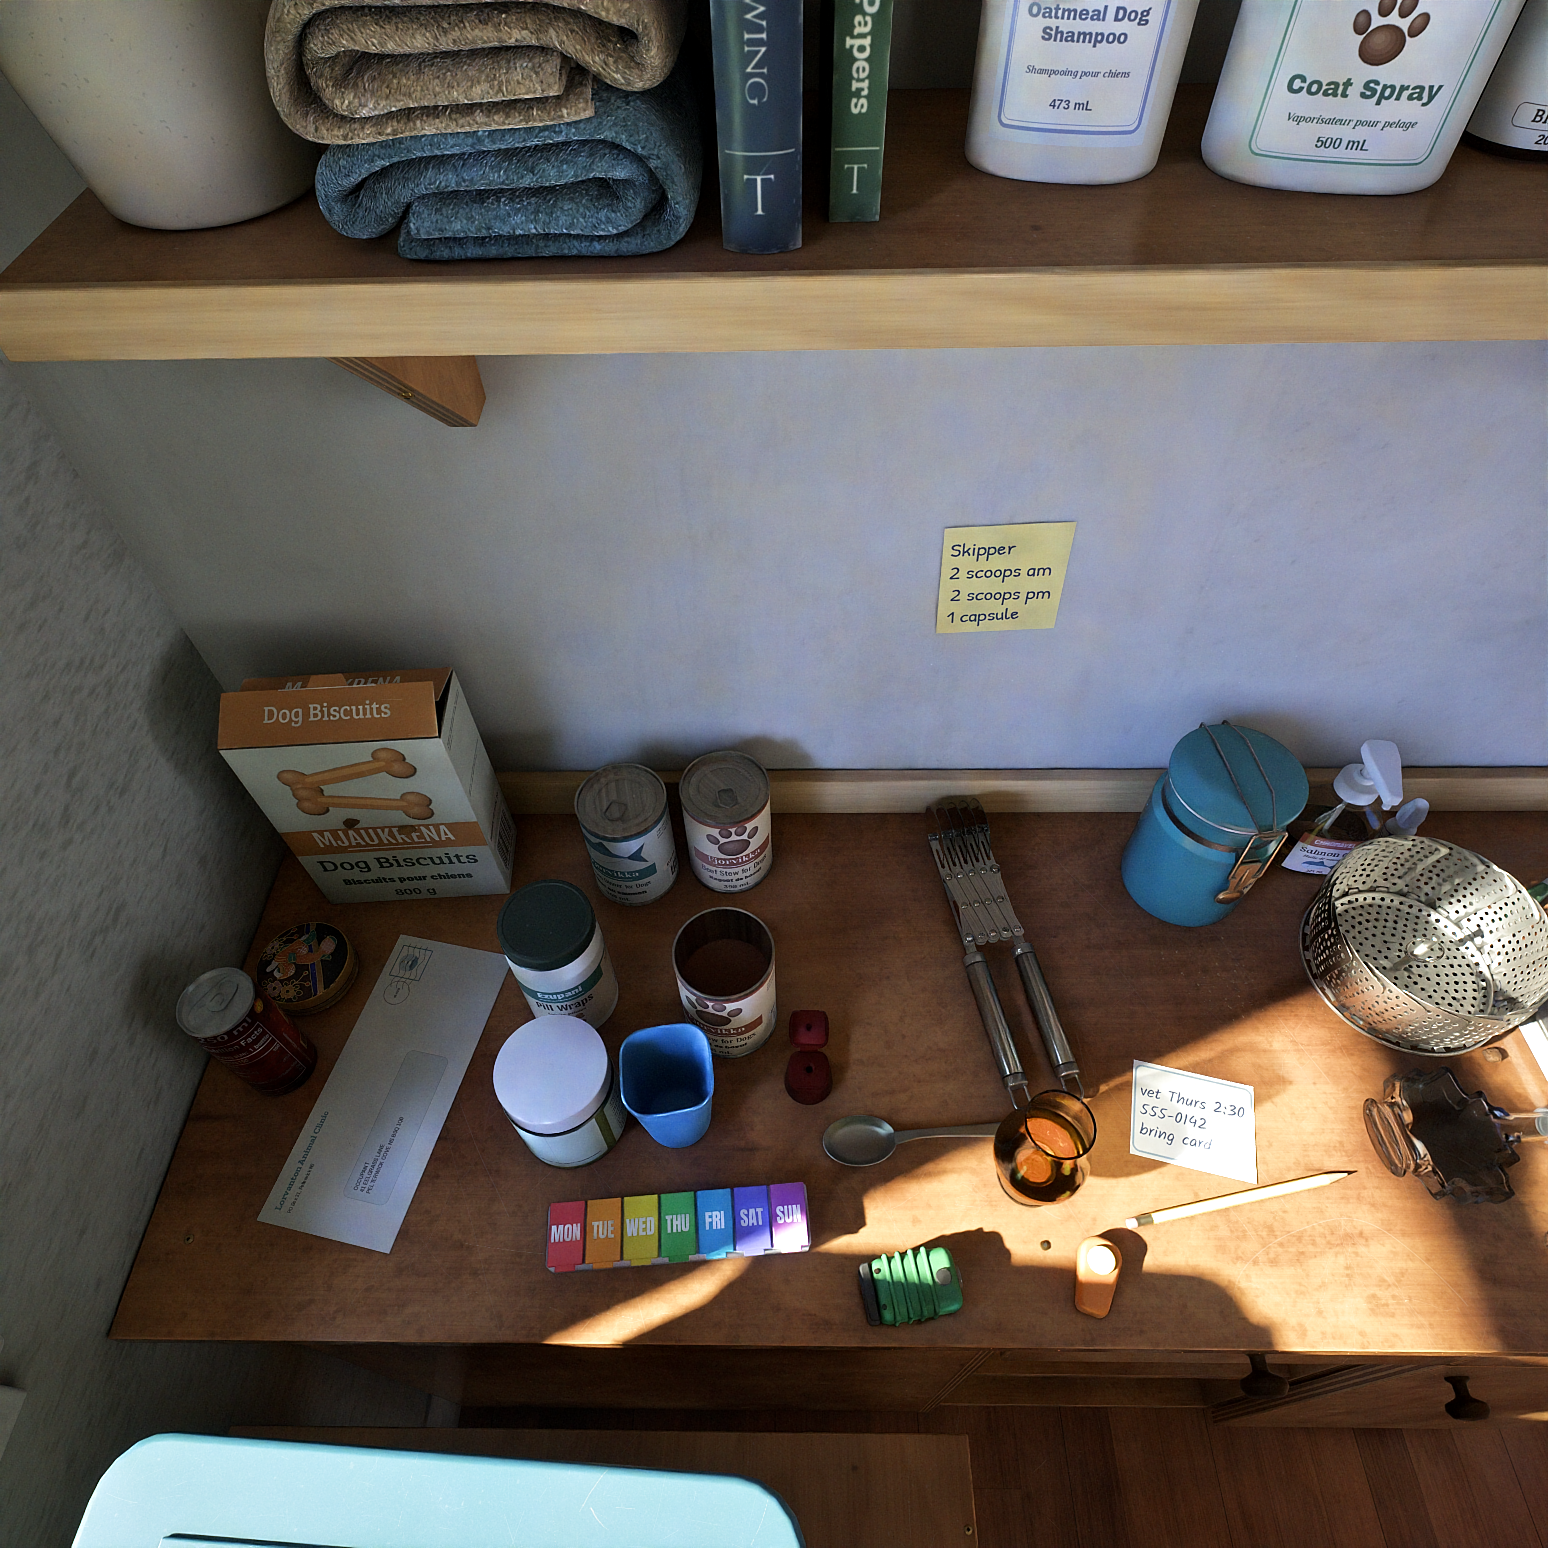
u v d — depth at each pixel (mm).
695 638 771
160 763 741
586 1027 697
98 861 675
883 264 368
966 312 364
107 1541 459
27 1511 610
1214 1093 761
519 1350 929
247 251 386
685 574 720
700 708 837
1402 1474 1297
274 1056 734
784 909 868
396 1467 474
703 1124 715
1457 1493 1283
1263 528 681
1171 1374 1053
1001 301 361
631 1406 1331
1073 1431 1333
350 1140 752
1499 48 357
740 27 319
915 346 375
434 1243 708
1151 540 691
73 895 651
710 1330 670
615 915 868
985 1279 686
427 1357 974
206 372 598
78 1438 654
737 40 322
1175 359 585
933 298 360
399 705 710
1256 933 844
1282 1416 1160
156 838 736
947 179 412
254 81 367
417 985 830
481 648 783
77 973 655
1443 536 685
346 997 826
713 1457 787
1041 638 767
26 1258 610
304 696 710
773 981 742
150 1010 729
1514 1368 822
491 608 749
